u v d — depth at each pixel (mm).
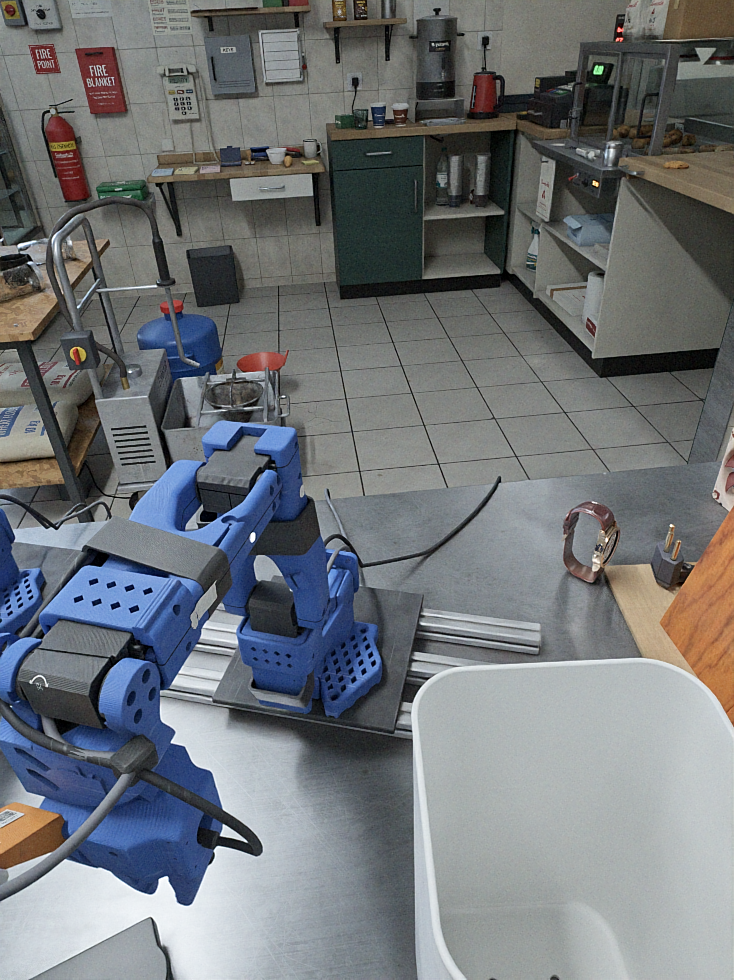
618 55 2673
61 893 431
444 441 2622
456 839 366
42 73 3564
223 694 524
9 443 2153
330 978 386
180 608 258
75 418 2370
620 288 2793
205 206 4029
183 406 2460
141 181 3781
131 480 2190
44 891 433
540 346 3348
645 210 2620
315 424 2779
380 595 609
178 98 3647
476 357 3270
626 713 306
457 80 3797
